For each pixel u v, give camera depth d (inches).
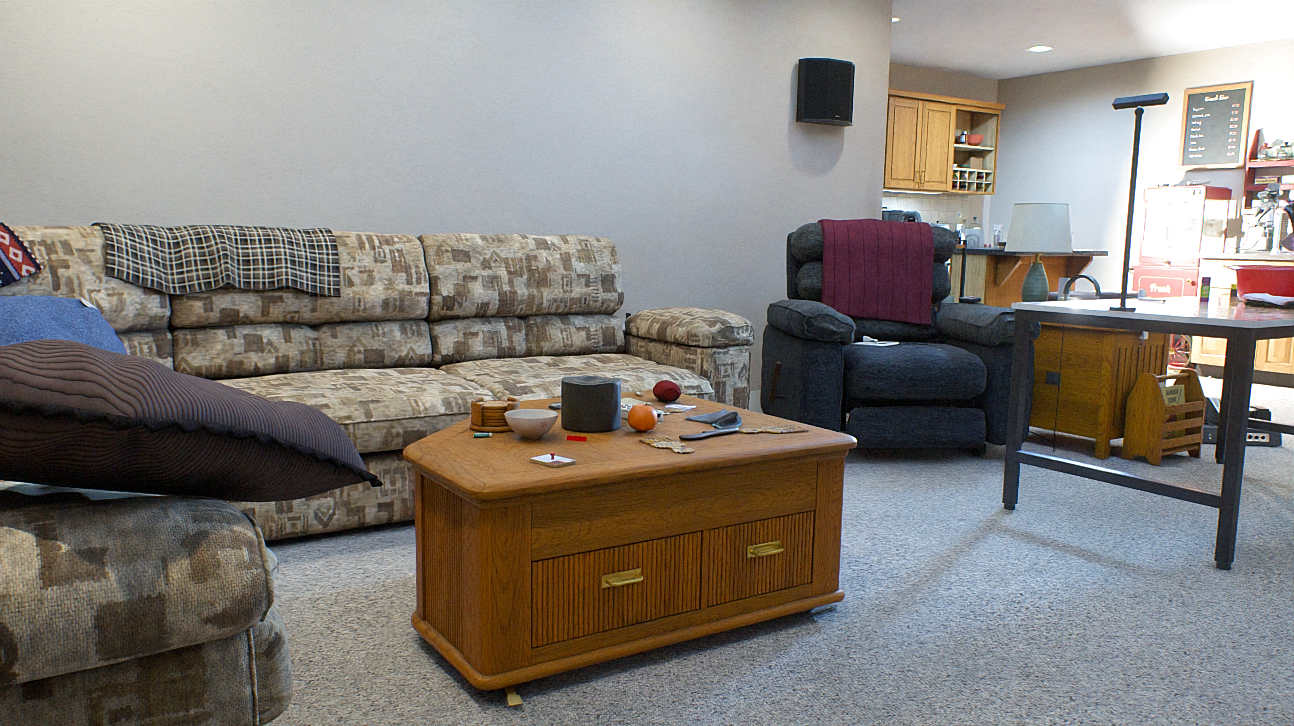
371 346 145.74
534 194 179.87
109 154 142.37
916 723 77.82
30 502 53.72
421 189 168.22
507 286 156.82
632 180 190.84
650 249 195.08
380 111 162.78
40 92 136.91
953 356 166.36
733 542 91.12
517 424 91.51
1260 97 288.34
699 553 89.08
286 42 153.53
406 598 102.47
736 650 91.00
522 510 78.51
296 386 129.25
